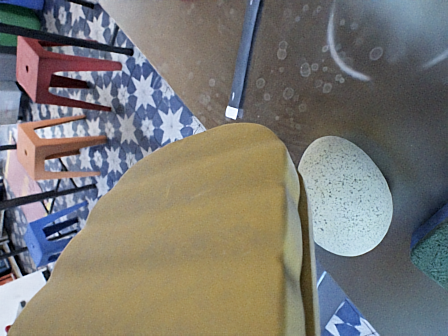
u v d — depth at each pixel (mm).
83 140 1816
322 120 205
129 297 70
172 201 96
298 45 204
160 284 69
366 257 205
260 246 65
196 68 265
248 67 232
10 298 2882
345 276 218
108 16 1664
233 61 240
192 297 61
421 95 166
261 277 58
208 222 78
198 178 97
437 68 159
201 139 120
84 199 2333
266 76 224
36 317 81
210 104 264
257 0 210
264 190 79
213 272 65
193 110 278
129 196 111
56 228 2333
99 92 1881
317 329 60
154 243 82
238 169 90
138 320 63
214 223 76
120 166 1903
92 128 2028
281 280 56
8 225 3962
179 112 1466
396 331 202
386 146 183
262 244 65
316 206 160
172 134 1531
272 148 91
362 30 178
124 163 1866
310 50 200
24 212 3378
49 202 2828
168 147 130
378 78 178
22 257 3855
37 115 2580
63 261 99
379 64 176
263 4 214
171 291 65
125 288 74
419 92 167
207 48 253
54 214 2097
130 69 1638
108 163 1989
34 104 2572
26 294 2979
